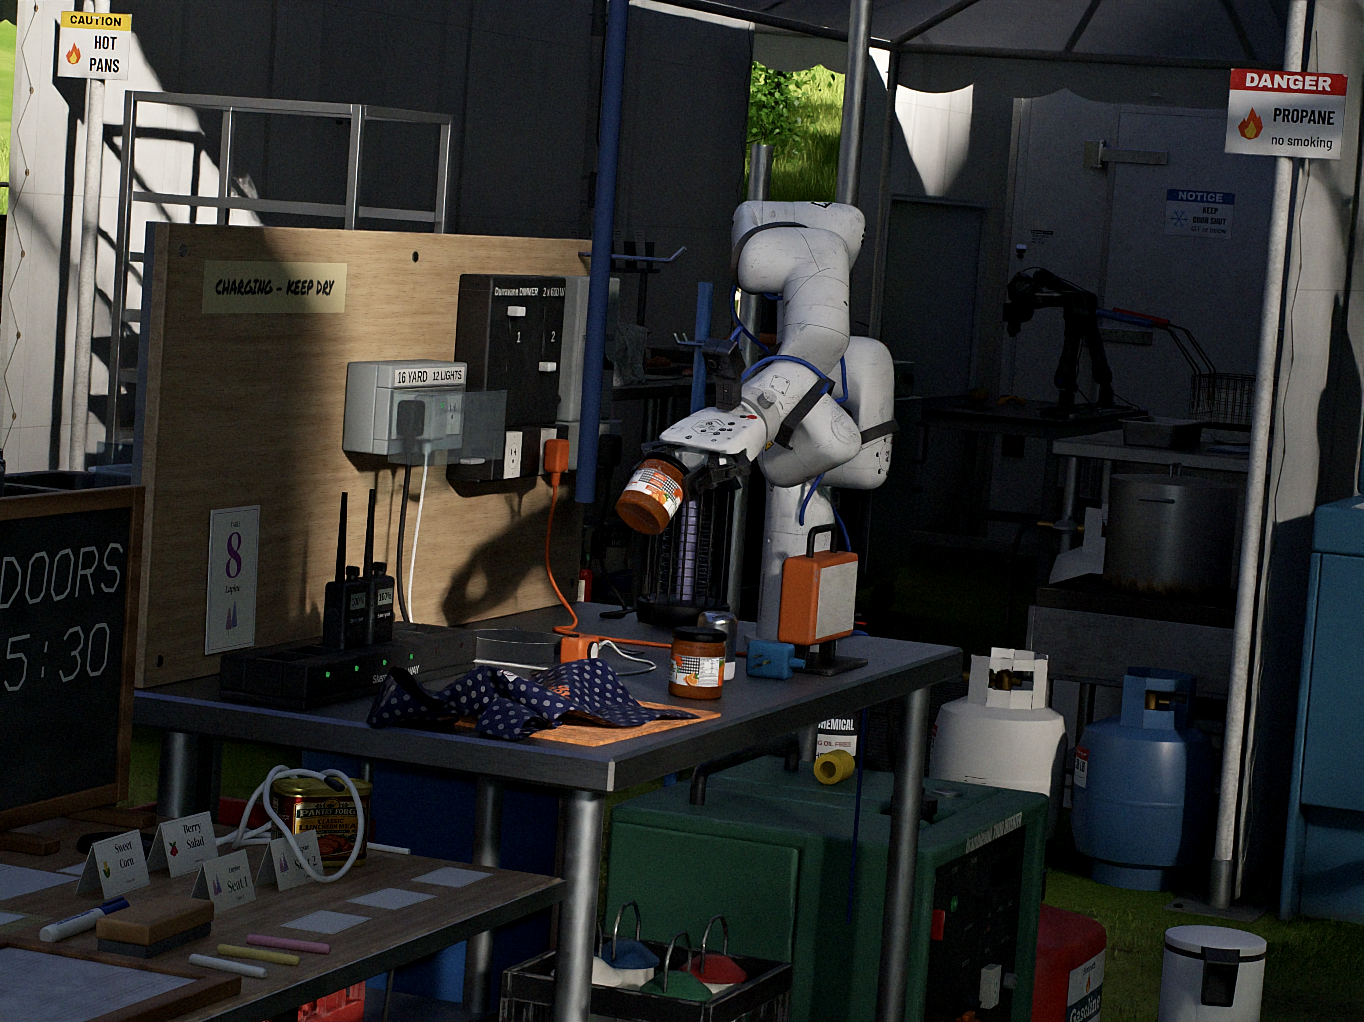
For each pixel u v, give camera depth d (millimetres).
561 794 4822
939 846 4790
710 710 3903
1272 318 7182
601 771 3528
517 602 4657
